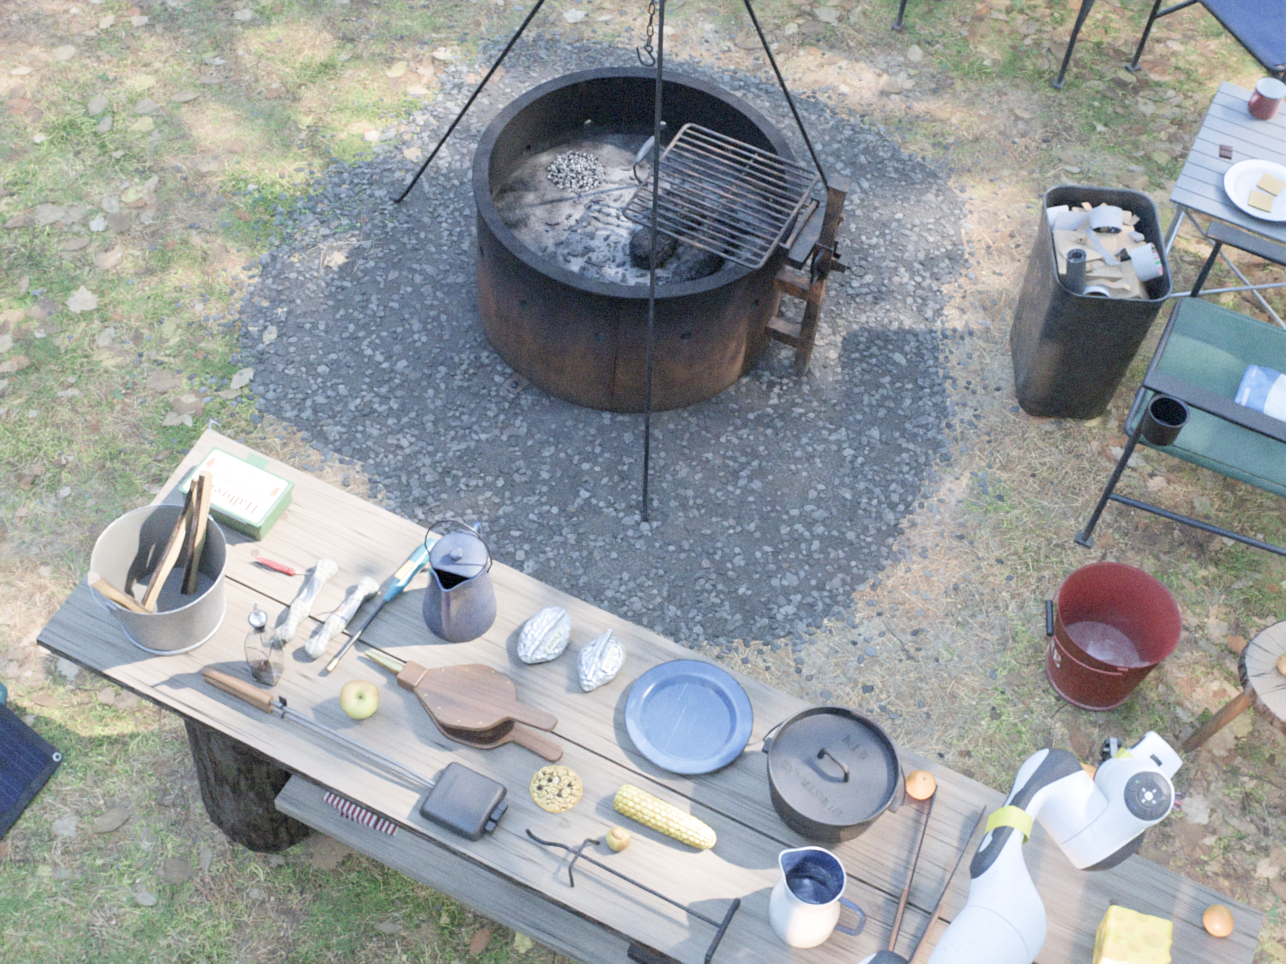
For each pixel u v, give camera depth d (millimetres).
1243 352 4305
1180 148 5335
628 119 4812
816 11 5608
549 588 3288
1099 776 2579
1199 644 4250
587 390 4511
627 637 3236
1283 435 3850
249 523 3263
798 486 4456
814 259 4352
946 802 3077
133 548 3166
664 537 4336
